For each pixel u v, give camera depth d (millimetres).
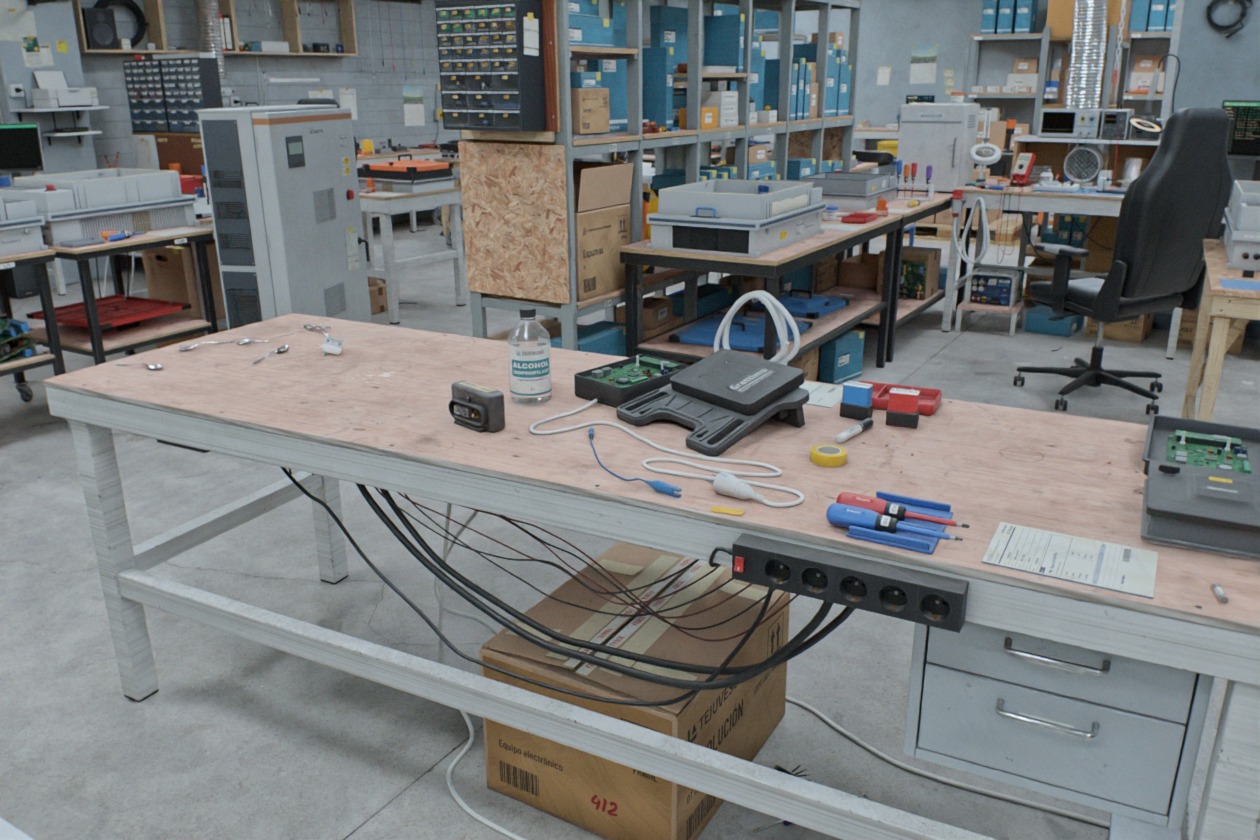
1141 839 1936
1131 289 4218
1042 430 1845
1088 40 5737
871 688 2456
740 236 3896
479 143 3951
